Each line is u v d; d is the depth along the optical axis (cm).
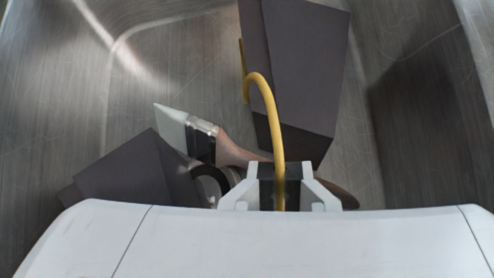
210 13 37.2
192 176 31.8
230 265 8.9
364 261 8.4
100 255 9.3
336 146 30.7
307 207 13.6
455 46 15.5
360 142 30.4
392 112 25.7
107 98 35.9
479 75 13.5
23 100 21.9
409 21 20.8
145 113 34.6
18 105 21.3
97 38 34.6
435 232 8.8
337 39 22.8
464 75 14.9
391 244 8.8
